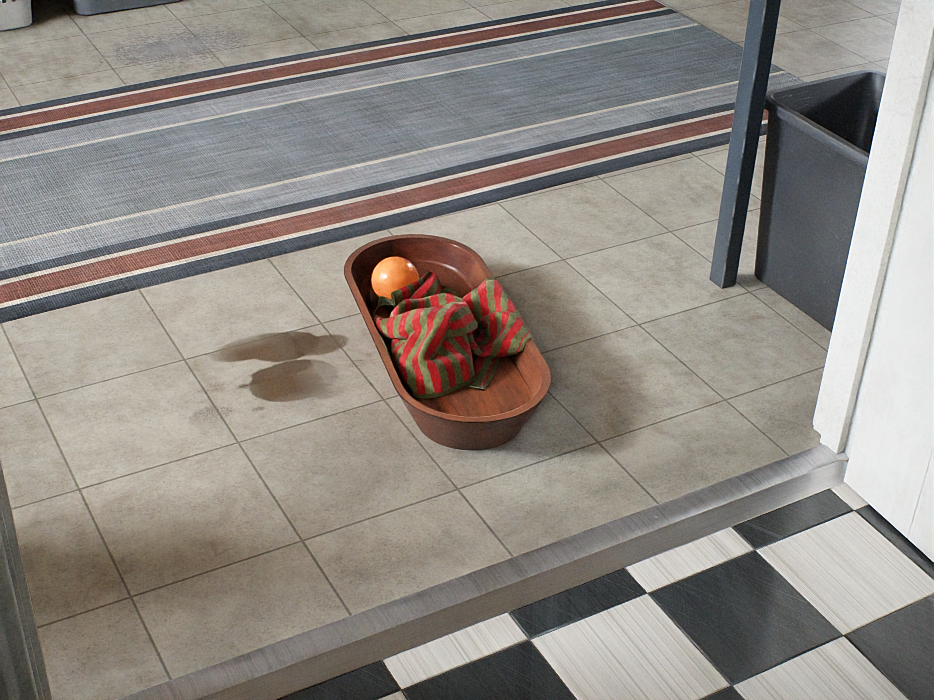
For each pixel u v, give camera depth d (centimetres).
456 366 172.8
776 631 144.5
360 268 194.3
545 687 137.2
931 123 137.8
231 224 212.9
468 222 216.6
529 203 222.5
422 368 171.4
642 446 170.6
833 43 285.7
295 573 150.1
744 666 140.2
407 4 296.2
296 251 207.5
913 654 142.2
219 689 135.9
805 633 144.4
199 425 171.3
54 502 158.4
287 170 228.7
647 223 218.2
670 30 287.4
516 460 167.6
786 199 192.9
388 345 180.8
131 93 252.8
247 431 170.7
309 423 172.4
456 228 214.9
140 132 239.2
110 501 158.9
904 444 153.2
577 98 256.7
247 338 187.7
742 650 142.1
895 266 147.7
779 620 145.8
